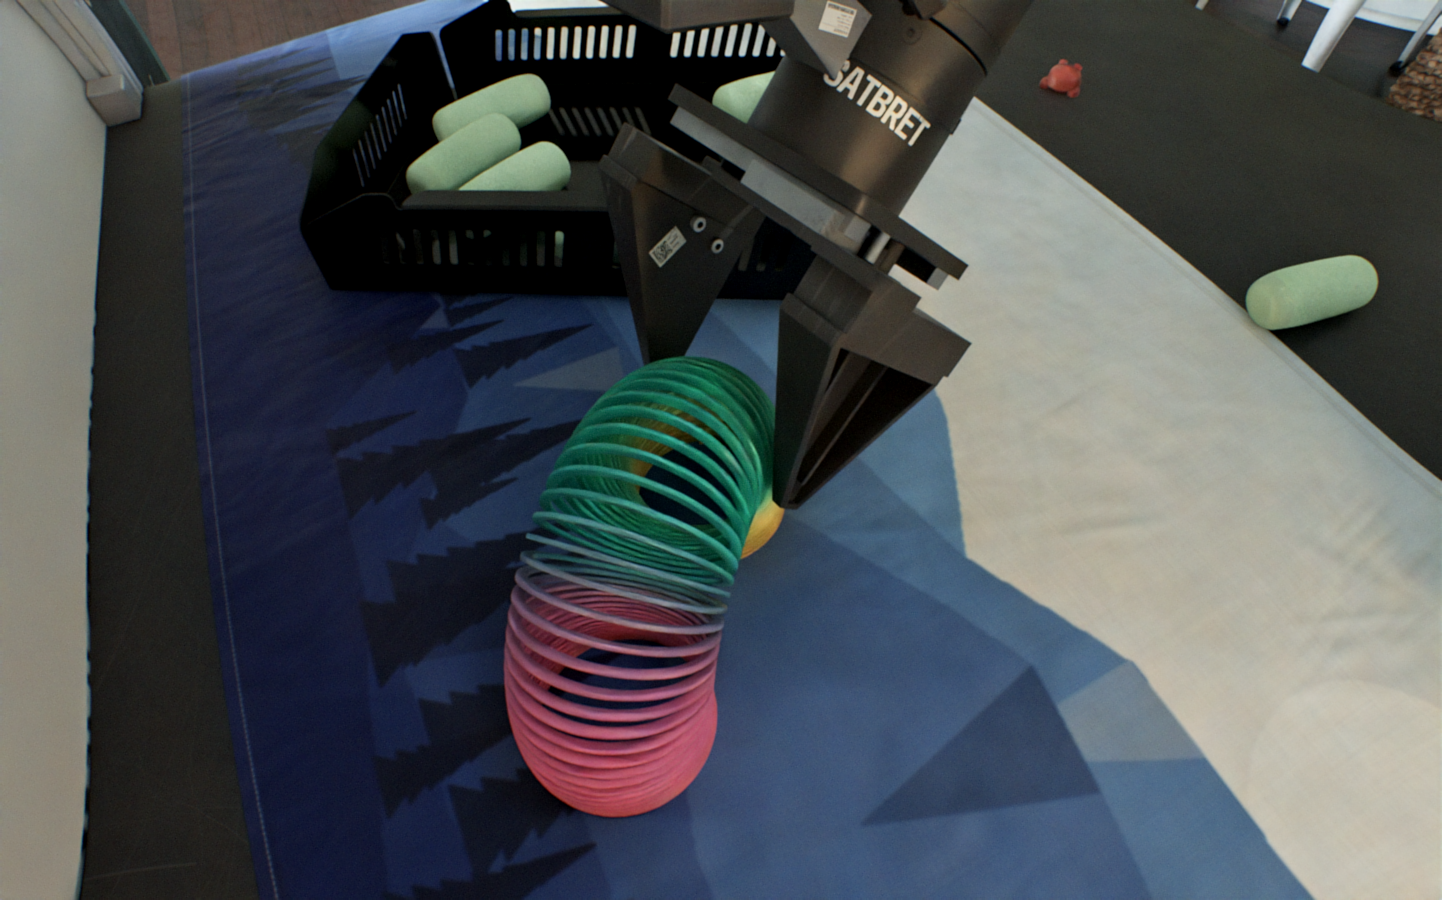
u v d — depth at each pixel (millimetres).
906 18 243
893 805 304
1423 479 383
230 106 645
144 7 2600
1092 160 553
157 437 428
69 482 391
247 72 681
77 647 344
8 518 332
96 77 637
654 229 315
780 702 329
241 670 344
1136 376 430
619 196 308
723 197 326
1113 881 283
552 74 620
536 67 616
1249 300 445
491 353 456
